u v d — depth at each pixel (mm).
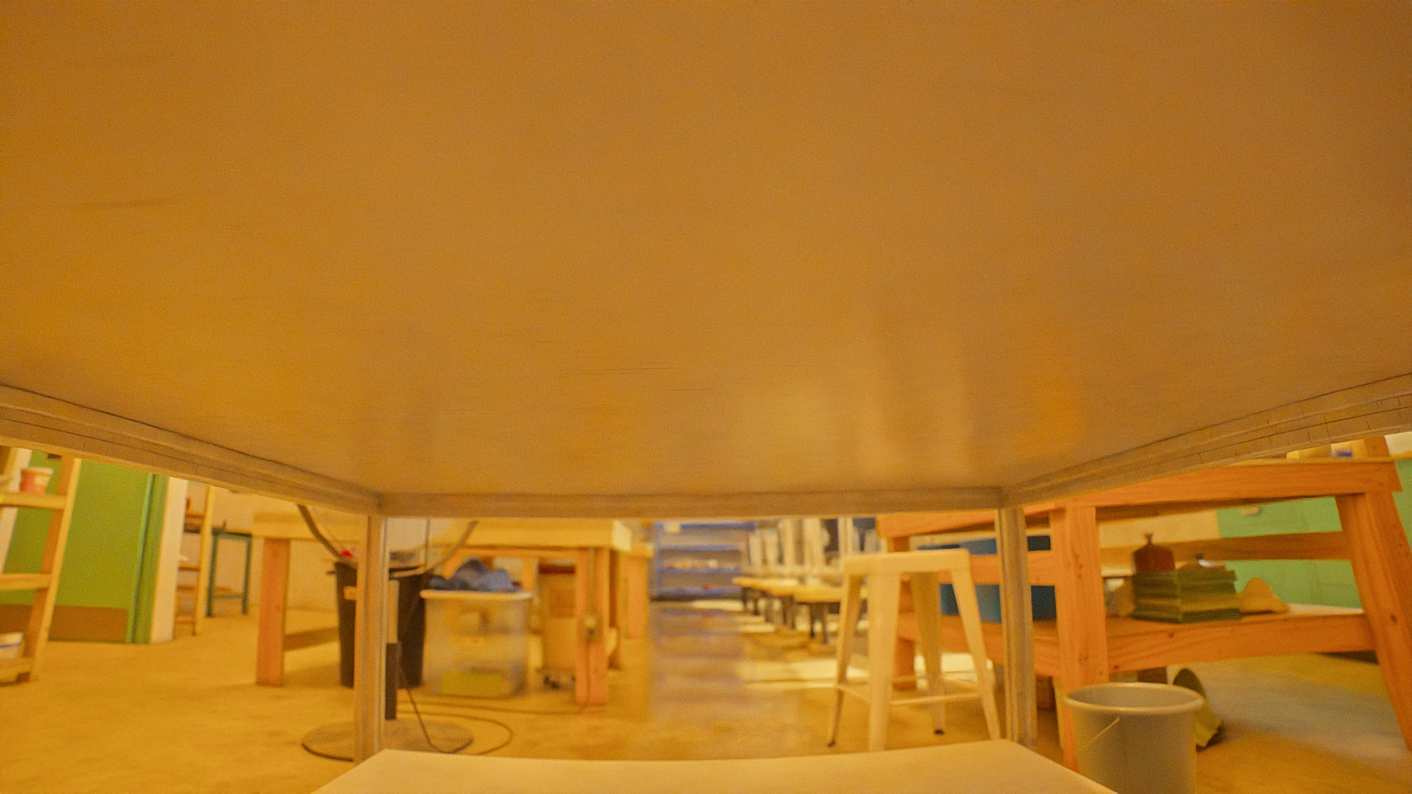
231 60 153
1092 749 1162
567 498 1195
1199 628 1568
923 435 682
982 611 2213
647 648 4643
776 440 695
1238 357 417
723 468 885
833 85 176
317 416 567
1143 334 373
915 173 218
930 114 186
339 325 349
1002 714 2173
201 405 522
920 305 335
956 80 171
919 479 1051
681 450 746
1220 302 319
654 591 11220
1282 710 1832
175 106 167
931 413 581
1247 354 410
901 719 2245
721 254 280
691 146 205
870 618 1770
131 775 1424
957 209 240
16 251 244
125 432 566
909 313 346
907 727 2124
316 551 7051
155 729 1815
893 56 163
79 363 398
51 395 480
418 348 392
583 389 489
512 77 171
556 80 173
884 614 1735
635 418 586
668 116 190
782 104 185
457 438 669
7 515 2654
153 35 142
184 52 148
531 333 371
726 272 298
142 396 488
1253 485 1579
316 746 1756
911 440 709
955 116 186
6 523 2649
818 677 3252
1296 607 1761
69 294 288
